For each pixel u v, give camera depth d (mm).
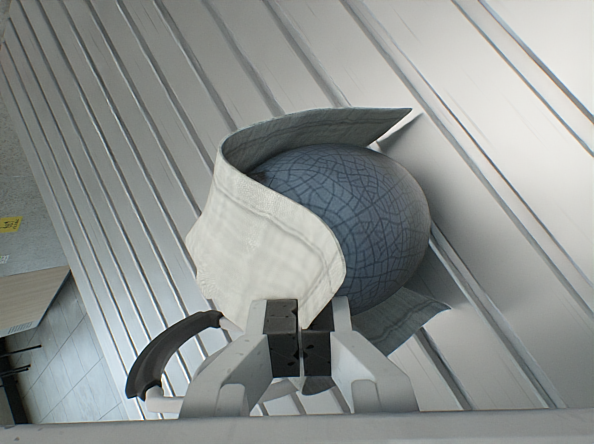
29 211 1588
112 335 514
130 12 400
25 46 579
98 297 527
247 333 104
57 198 574
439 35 216
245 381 98
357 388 85
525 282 204
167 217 407
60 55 511
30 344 3494
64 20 493
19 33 587
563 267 203
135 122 419
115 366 519
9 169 1124
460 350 229
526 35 191
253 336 103
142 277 450
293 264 115
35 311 2833
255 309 113
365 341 98
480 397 225
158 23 373
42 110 569
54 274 2490
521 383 211
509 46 206
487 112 206
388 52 248
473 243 218
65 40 498
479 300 229
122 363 511
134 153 430
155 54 382
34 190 1496
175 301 412
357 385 85
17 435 72
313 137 185
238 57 316
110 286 501
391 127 228
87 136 492
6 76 643
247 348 99
